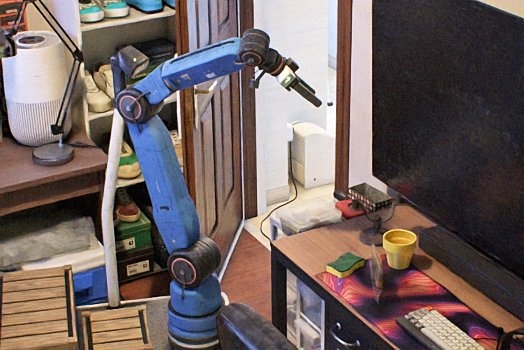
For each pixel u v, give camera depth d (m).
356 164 4.151
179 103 4.066
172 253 3.654
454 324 3.121
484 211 3.372
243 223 5.196
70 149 4.177
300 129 5.492
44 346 3.528
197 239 3.686
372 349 3.288
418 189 3.670
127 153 4.628
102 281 4.296
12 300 3.771
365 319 3.187
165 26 4.757
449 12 3.272
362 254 3.525
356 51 3.974
